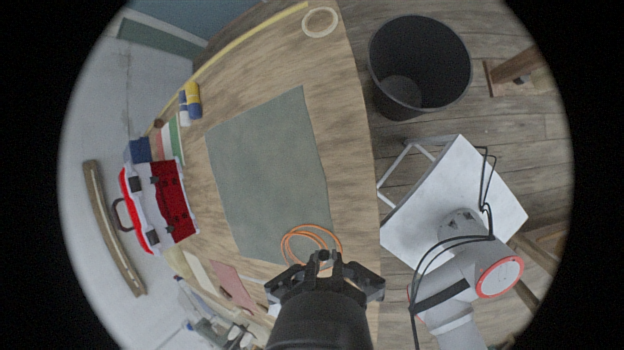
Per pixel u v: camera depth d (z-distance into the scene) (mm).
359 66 953
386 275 1229
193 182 625
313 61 340
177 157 641
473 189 321
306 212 439
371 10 797
